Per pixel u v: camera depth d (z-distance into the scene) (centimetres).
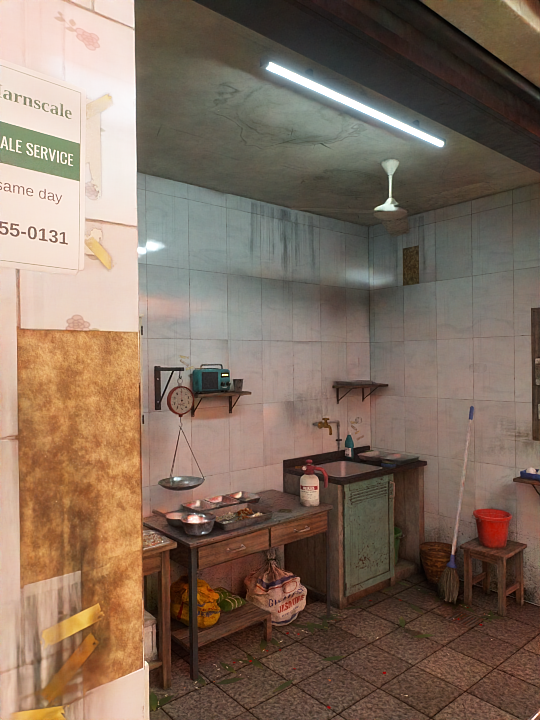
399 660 292.8
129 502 60.0
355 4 116.0
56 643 54.5
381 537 379.9
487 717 245.2
